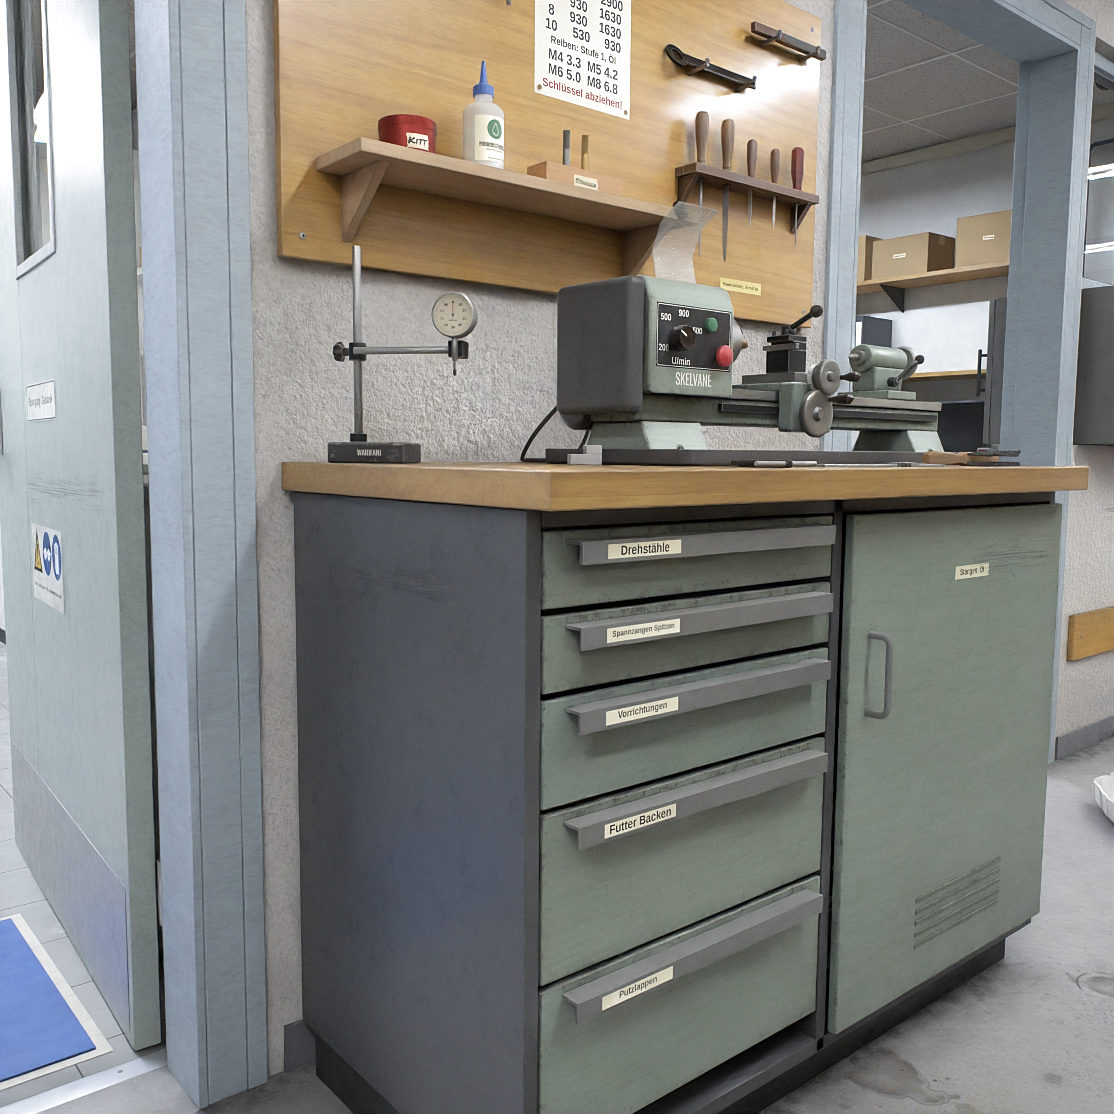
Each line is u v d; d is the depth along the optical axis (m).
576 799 1.105
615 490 1.037
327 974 1.437
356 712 1.328
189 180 1.317
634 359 1.354
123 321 1.455
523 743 1.055
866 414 1.728
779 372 1.586
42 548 1.912
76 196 1.559
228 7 1.330
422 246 1.533
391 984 1.297
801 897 1.363
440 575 1.157
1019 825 1.751
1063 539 3.002
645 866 1.183
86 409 1.580
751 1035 1.339
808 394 1.539
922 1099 1.465
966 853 1.640
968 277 5.167
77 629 1.713
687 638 1.198
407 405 1.564
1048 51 2.830
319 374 1.467
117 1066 1.526
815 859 1.399
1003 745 1.691
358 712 1.323
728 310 1.456
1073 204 2.872
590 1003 1.107
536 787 1.067
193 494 1.354
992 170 5.134
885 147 5.385
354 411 1.396
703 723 1.228
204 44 1.315
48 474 1.838
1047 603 1.751
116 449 1.464
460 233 1.574
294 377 1.443
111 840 1.597
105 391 1.481
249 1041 1.468
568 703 1.086
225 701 1.404
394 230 1.500
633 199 1.625
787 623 1.317
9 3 1.913
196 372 1.342
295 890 1.509
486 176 1.443
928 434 1.859
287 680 1.473
